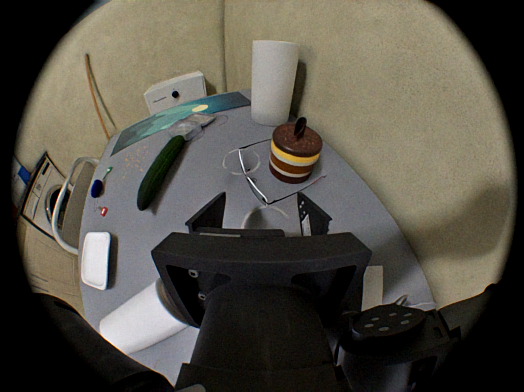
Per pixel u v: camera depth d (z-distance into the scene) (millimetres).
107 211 189
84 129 433
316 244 57
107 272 113
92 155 609
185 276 64
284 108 328
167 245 51
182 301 54
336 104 265
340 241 58
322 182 262
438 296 88
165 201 219
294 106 397
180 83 528
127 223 185
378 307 69
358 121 235
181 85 539
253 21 312
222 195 138
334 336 71
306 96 334
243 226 206
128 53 334
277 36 284
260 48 205
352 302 122
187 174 256
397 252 179
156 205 213
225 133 336
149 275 145
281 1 170
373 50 121
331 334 77
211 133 336
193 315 60
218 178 254
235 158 285
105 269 112
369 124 215
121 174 248
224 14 427
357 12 82
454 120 59
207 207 98
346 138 283
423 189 148
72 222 164
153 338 64
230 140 320
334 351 57
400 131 161
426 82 75
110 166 260
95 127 506
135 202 211
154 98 507
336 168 288
